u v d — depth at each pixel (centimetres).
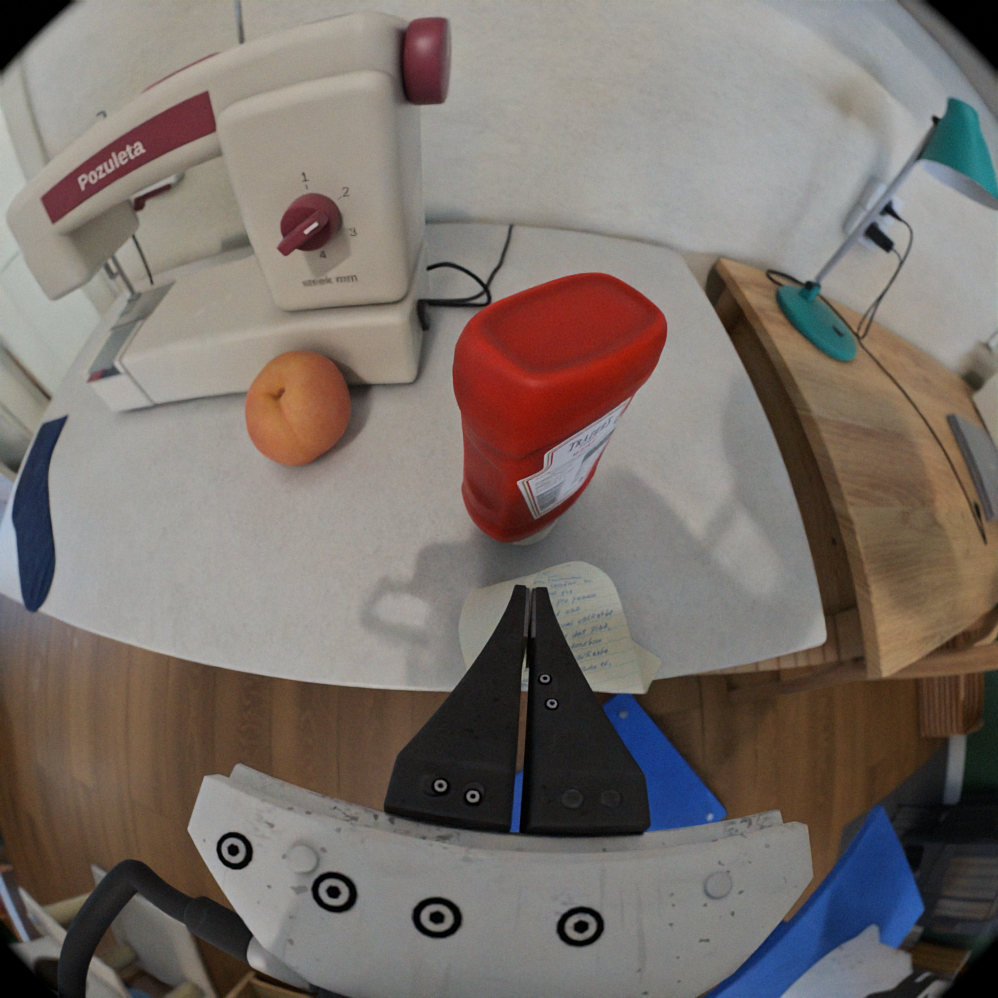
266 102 9.6
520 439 12.1
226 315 23.7
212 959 35.4
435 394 30.7
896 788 68.0
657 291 40.3
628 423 30.9
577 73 25.2
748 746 82.2
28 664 64.6
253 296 24.7
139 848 50.2
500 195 42.0
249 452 27.4
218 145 11.4
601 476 28.5
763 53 15.7
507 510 17.8
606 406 12.7
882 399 37.3
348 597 23.5
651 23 16.9
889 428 34.7
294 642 21.9
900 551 26.8
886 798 67.0
